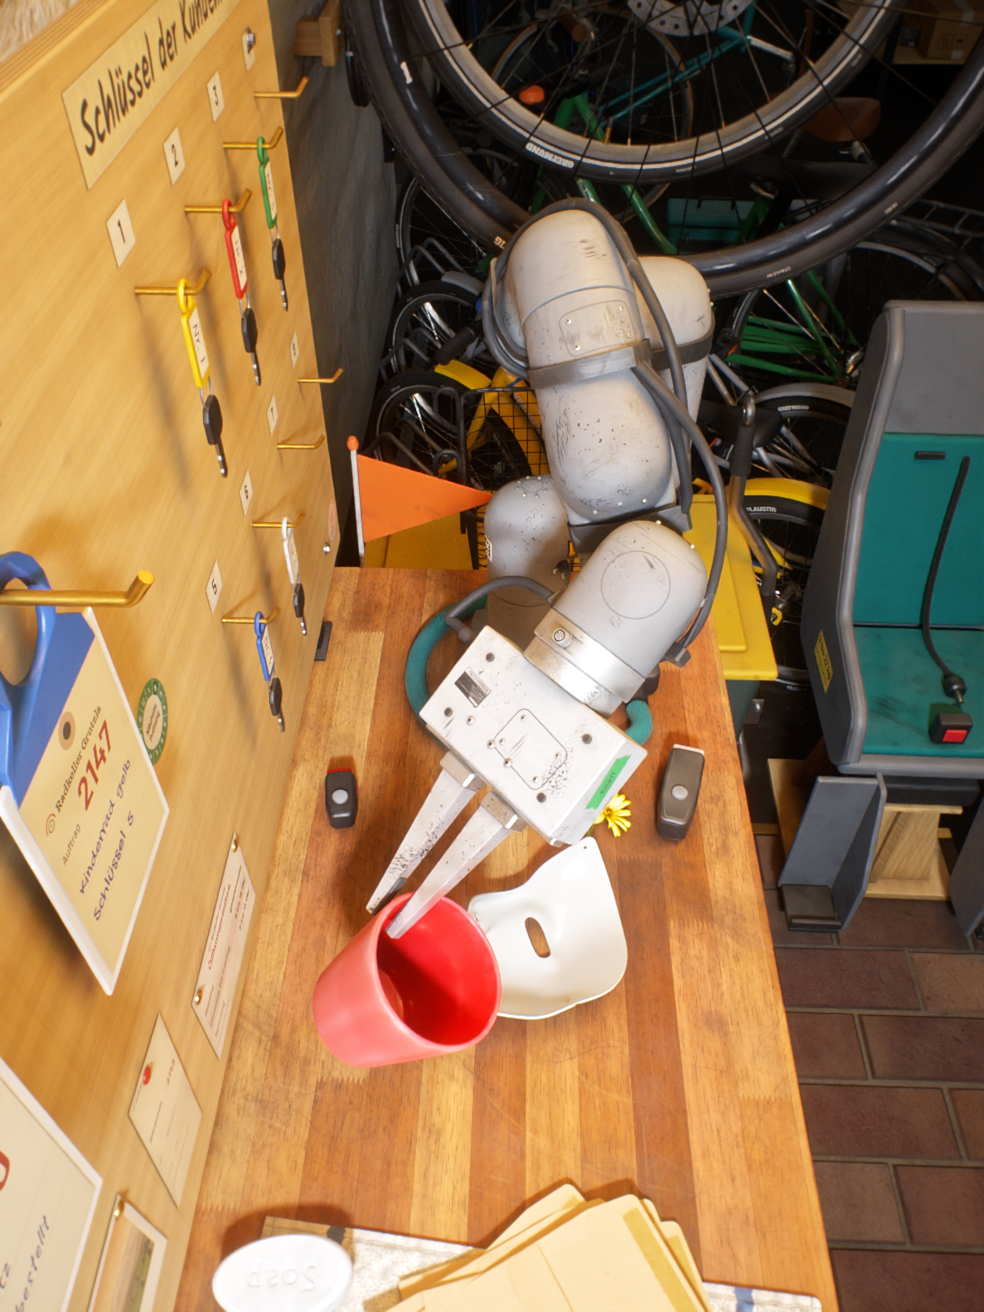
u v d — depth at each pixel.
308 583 0.973
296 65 1.709
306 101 1.830
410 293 2.667
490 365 3.178
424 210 4.106
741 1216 0.736
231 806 0.721
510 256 0.686
